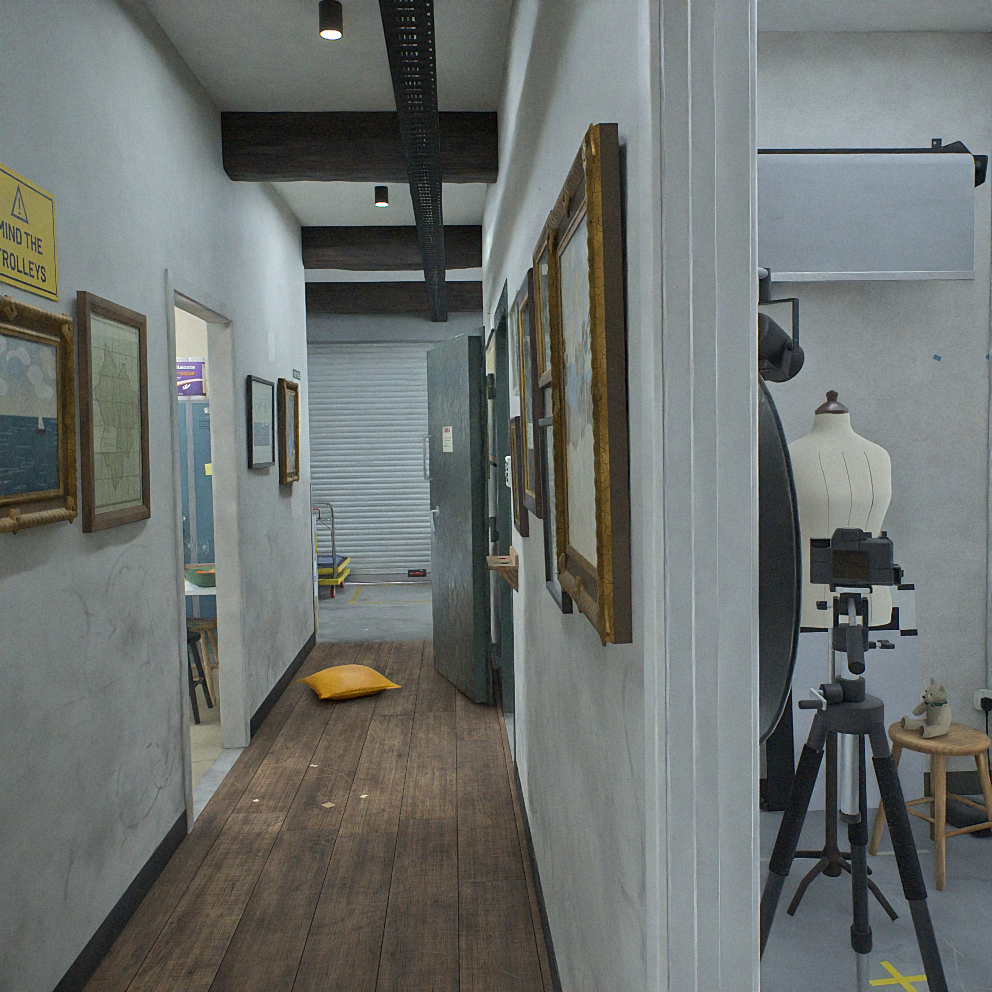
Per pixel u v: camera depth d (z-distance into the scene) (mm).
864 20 3538
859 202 3317
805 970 2591
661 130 1073
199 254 3951
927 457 3742
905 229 3331
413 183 4388
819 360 3698
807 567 2859
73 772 2548
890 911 2834
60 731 2470
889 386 3718
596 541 1327
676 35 1055
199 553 6335
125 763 2946
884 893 3017
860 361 3707
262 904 3022
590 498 1487
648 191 1084
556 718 2357
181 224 3694
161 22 3446
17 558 2248
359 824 3641
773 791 3695
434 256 6124
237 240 4670
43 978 2339
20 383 2209
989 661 3781
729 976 1119
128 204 3084
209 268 4112
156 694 3264
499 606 5303
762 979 2552
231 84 4050
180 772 3525
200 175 3994
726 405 1081
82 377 2621
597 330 1293
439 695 5473
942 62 3658
